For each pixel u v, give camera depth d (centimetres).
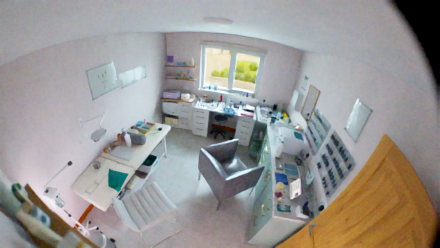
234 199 243.5
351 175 82.0
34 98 95.2
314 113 165.4
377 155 45.2
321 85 146.1
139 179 249.8
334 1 14.2
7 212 30.4
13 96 70.6
